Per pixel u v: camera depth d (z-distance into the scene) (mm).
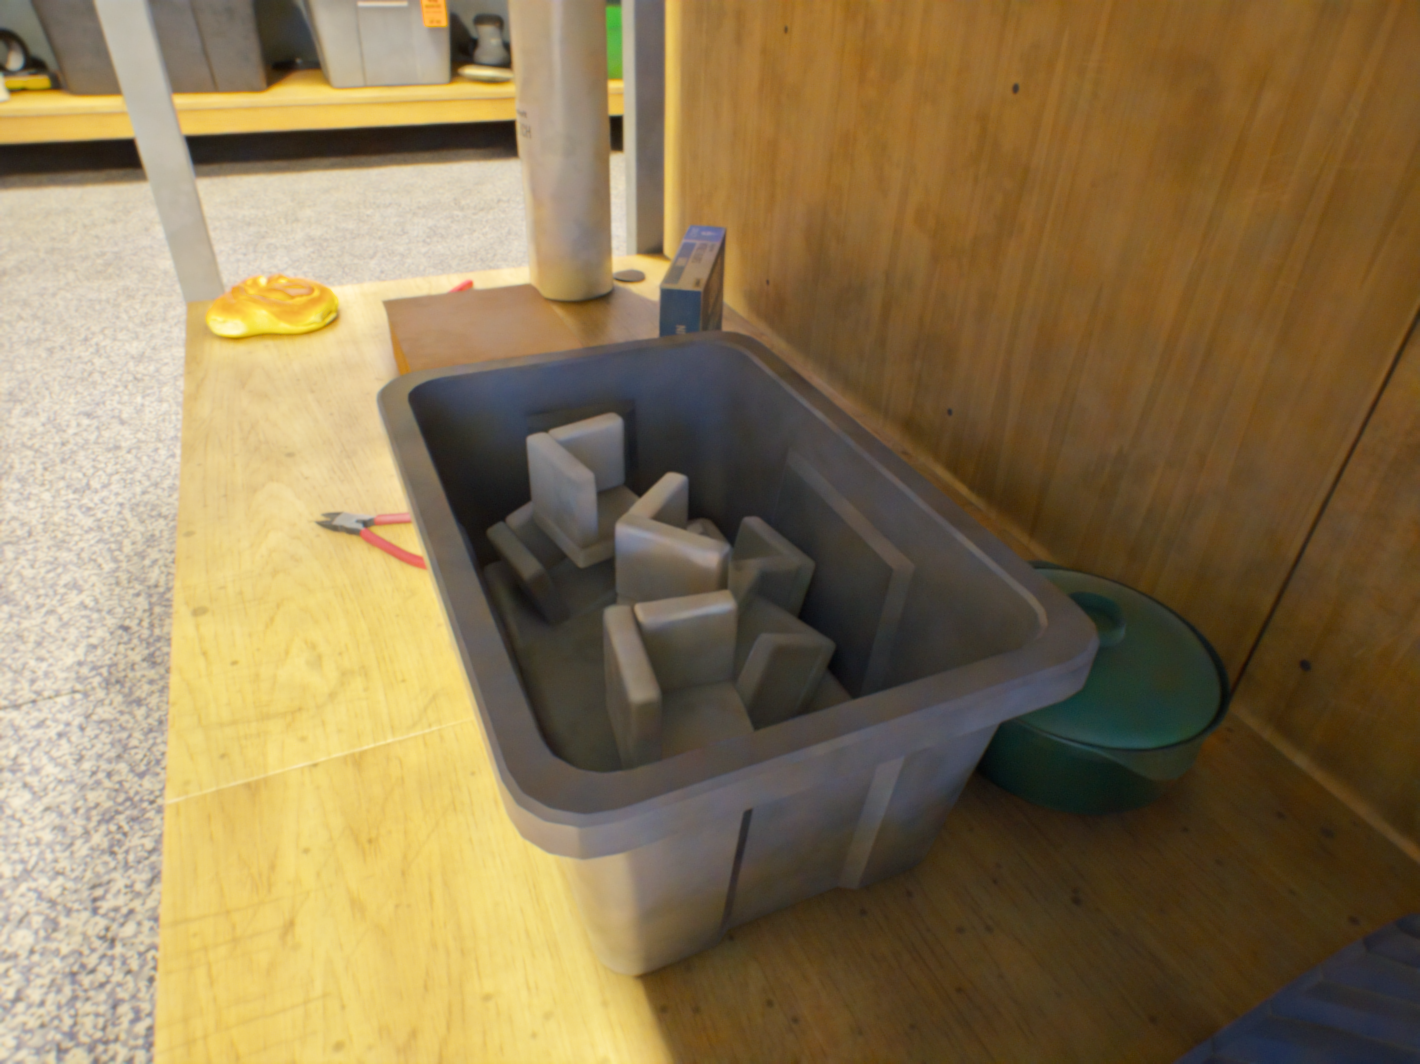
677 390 722
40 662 949
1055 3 713
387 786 585
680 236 1482
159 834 783
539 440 608
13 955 691
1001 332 844
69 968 685
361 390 1043
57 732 873
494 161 2787
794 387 648
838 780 445
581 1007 473
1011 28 759
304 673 666
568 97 1146
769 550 641
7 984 673
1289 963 506
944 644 525
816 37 1018
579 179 1205
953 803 510
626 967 475
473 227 2231
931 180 890
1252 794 603
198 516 825
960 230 867
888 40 906
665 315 939
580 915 503
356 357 1116
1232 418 647
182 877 526
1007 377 849
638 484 743
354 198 2404
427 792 582
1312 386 591
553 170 1194
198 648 684
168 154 1149
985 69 795
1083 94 707
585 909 451
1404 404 543
